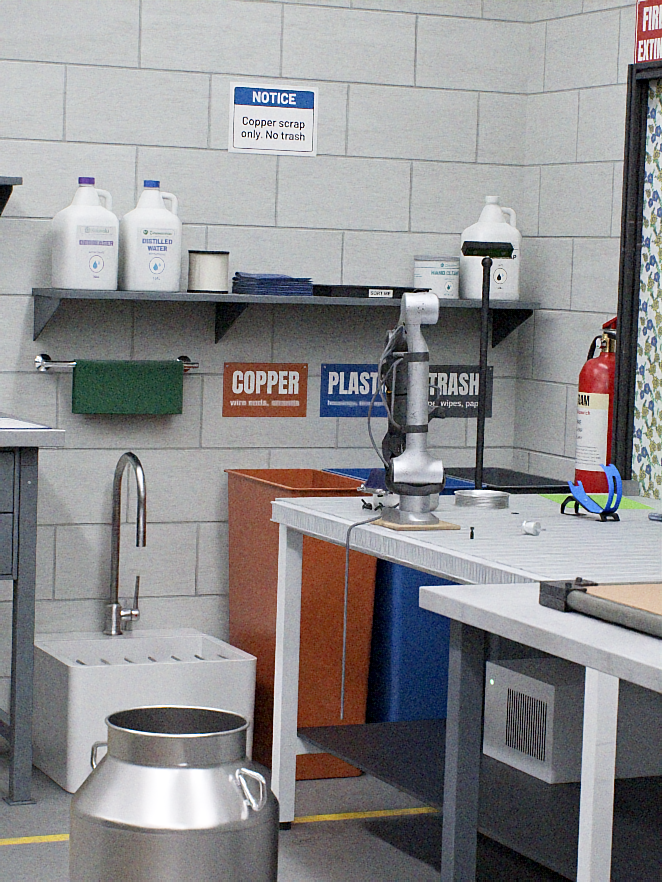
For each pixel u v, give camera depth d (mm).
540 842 4343
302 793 5661
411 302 4734
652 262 5523
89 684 5555
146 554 6117
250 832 3551
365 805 5558
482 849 5178
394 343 4885
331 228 6249
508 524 4881
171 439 6116
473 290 6244
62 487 6006
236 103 6104
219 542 6199
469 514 5054
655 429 5513
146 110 6007
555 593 3237
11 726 5464
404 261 6347
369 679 6009
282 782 5279
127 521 6087
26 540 5408
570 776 4853
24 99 5872
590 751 3978
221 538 6200
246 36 6100
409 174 6329
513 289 6259
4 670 5986
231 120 6102
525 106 6456
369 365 6330
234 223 6134
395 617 5858
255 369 6194
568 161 6235
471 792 3418
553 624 3107
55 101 5906
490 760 5045
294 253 6212
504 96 6426
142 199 5874
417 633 5881
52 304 5774
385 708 5920
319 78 6196
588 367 5820
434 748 5150
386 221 6314
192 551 6169
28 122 5882
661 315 5487
